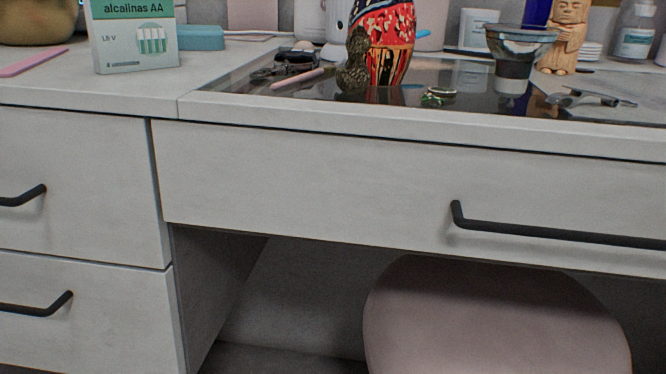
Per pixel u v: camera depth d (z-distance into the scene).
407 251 0.430
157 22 0.467
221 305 0.633
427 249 0.406
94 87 0.398
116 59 0.450
